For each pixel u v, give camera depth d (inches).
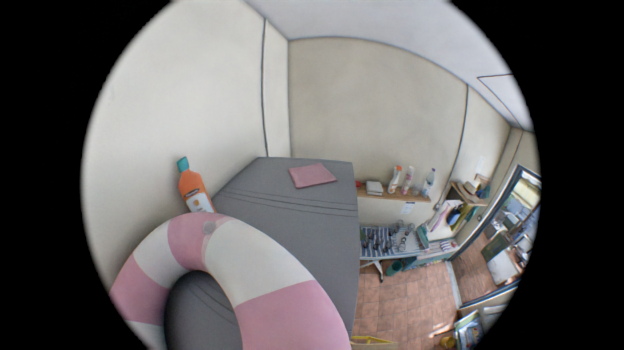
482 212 23.47
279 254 4.87
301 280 3.91
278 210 11.98
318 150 39.15
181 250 4.00
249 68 13.58
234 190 14.61
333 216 11.30
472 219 31.17
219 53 6.85
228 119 13.99
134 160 2.71
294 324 2.14
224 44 6.48
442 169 30.26
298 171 17.84
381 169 37.76
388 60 18.45
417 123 26.42
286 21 10.60
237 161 18.00
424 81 17.75
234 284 3.16
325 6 6.15
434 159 29.89
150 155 4.28
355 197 13.34
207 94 8.84
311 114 33.56
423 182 35.55
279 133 31.26
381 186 37.25
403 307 33.83
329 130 35.18
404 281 48.28
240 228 5.59
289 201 13.04
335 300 5.35
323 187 14.93
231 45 7.54
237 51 9.20
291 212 11.78
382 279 53.35
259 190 14.59
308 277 4.28
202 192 8.73
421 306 28.98
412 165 33.93
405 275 51.63
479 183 21.60
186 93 6.03
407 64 16.86
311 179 16.12
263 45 12.97
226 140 14.74
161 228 3.96
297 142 39.02
